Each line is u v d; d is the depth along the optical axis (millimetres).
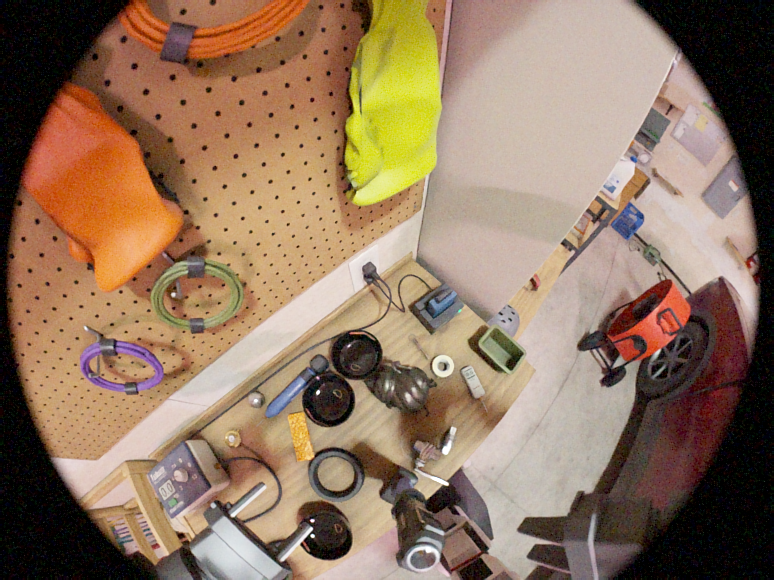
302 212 327
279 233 322
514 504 956
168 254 210
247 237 285
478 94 310
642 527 51
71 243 95
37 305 90
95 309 158
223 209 234
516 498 975
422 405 479
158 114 121
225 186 219
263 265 338
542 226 377
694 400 568
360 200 316
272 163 242
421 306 615
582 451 1064
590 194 271
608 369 1251
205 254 251
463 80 309
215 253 262
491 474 1078
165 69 100
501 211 433
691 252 1459
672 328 804
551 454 1093
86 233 103
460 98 339
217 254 265
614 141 197
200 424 487
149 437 364
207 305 299
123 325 199
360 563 804
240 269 309
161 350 270
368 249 561
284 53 159
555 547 112
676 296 833
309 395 523
